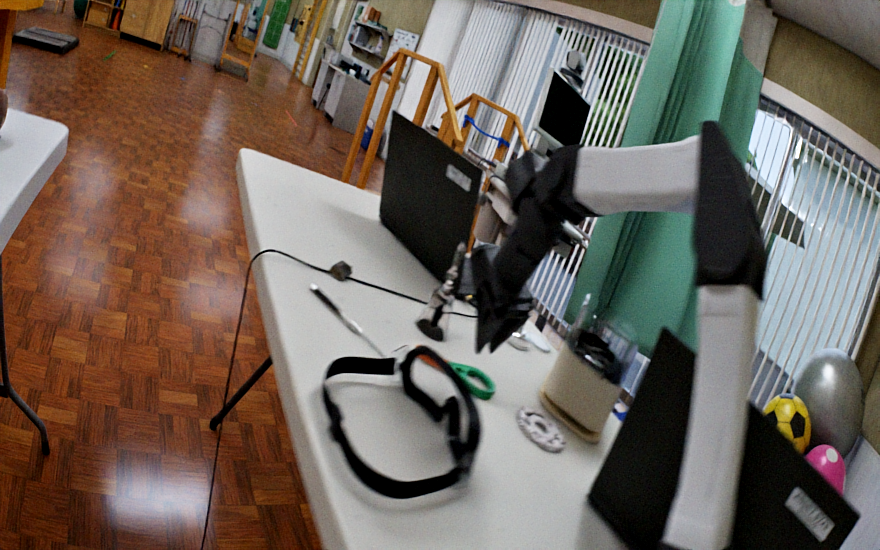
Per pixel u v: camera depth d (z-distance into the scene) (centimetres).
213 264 208.0
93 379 109.7
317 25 1078.7
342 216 111.0
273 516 117.4
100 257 155.6
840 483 119.8
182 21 633.1
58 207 158.4
